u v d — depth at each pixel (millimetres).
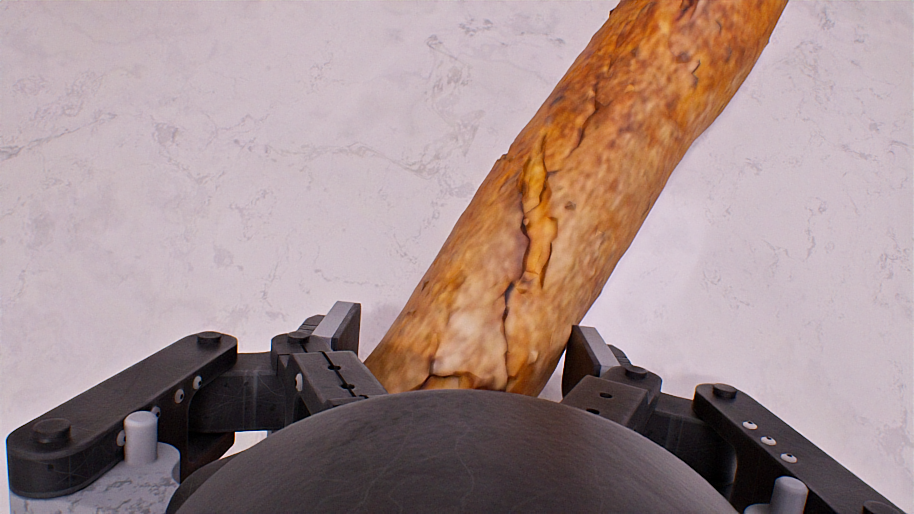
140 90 238
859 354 224
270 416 144
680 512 50
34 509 92
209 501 56
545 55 250
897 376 222
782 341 224
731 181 240
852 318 227
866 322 227
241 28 247
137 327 214
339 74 244
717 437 138
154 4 248
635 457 57
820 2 265
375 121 239
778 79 253
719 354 221
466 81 246
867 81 255
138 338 213
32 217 222
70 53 241
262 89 240
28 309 214
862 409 218
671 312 225
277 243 224
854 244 235
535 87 246
